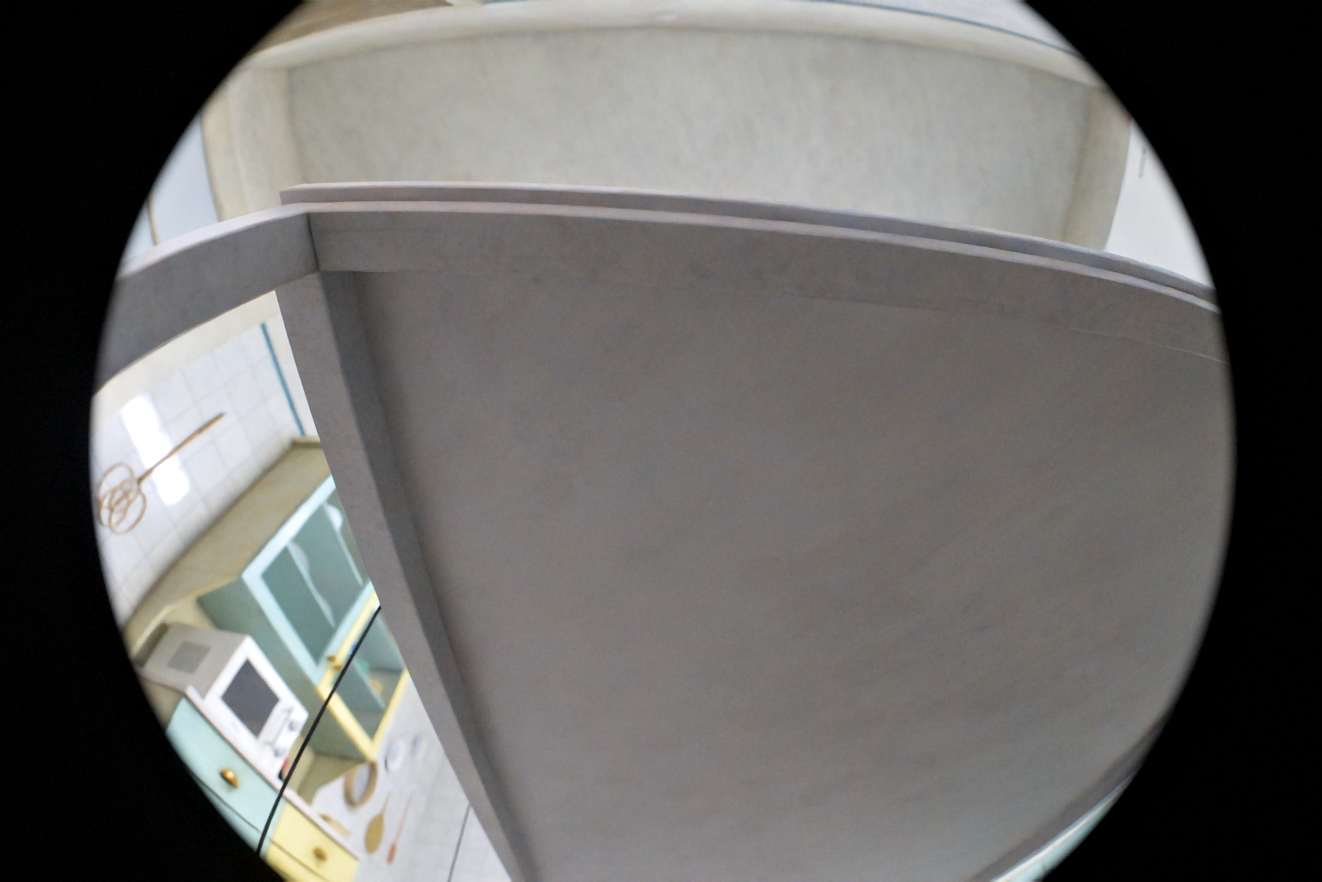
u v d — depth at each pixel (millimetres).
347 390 350
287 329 324
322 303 314
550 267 301
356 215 284
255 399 1803
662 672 589
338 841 1583
